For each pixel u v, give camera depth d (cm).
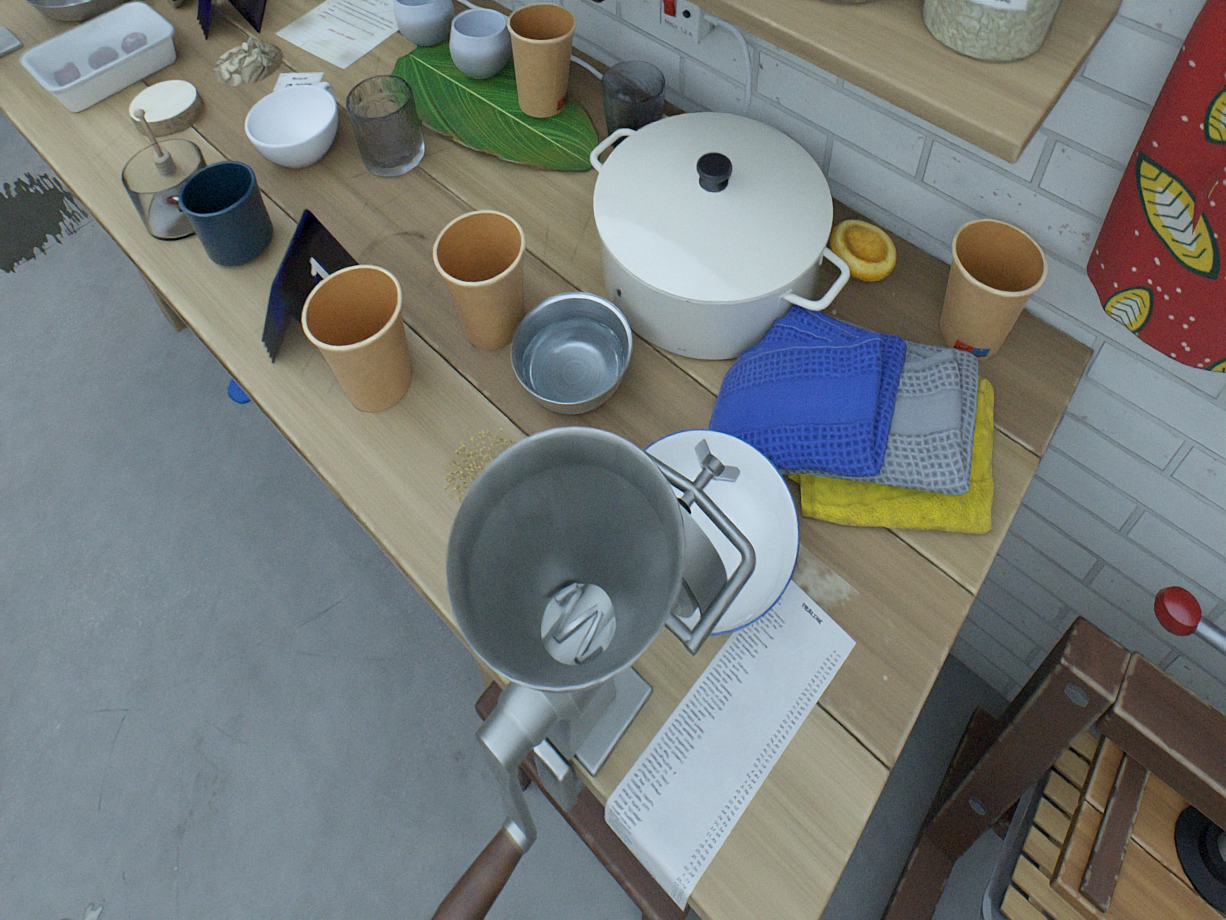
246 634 149.3
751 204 92.6
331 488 84.9
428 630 149.8
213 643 148.3
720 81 115.0
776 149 100.1
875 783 66.8
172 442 174.4
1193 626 71.3
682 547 51.7
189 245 104.8
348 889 125.3
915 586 77.1
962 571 78.0
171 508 164.8
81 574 156.3
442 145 117.4
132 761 136.2
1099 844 85.6
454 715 140.8
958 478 77.2
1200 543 98.6
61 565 157.4
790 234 91.0
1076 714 85.5
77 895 124.8
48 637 148.9
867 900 124.6
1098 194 85.5
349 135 118.8
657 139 101.2
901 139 99.0
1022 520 117.6
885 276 99.3
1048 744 91.7
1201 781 76.8
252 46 127.7
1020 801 103.7
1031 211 91.8
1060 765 108.0
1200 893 83.7
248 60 127.0
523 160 113.3
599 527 59.5
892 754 68.2
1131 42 75.9
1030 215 92.2
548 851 128.5
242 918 123.0
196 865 127.2
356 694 142.9
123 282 202.9
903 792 133.7
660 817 65.2
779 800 66.0
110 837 129.5
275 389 90.9
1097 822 87.9
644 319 92.5
